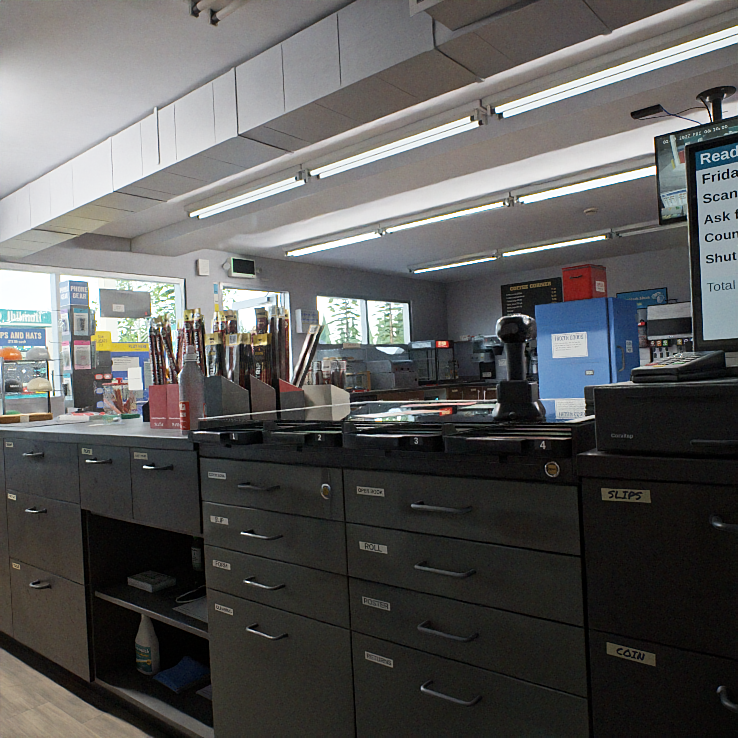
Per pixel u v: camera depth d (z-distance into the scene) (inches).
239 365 74.94
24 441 96.44
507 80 116.97
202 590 83.68
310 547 56.95
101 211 146.73
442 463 47.63
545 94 115.97
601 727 40.20
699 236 46.04
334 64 91.08
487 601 45.43
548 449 41.41
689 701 36.80
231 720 65.13
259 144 109.63
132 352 224.39
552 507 42.10
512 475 43.93
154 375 84.78
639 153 161.85
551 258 315.63
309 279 295.50
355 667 53.82
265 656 61.36
